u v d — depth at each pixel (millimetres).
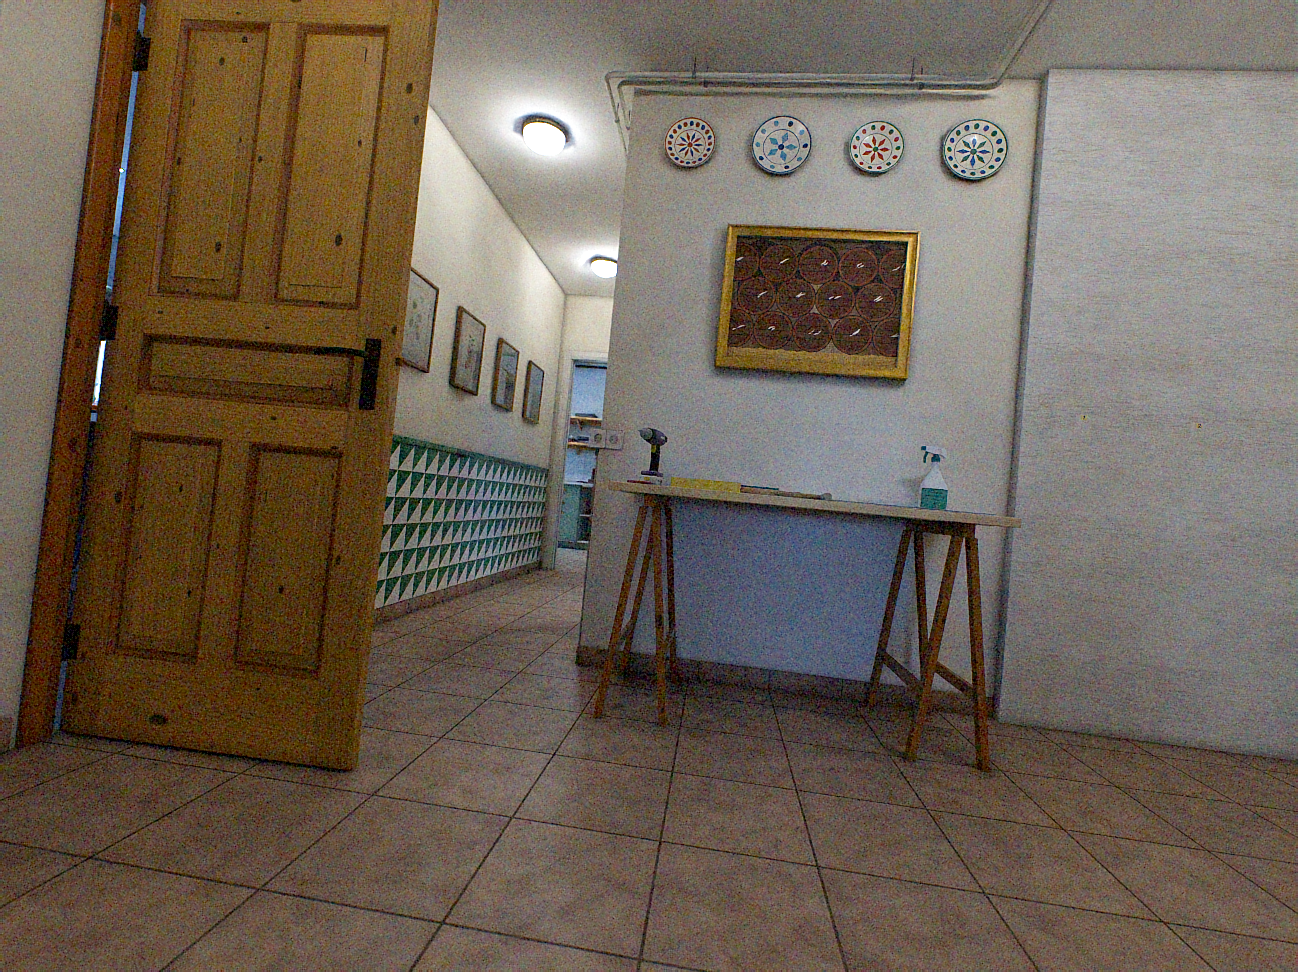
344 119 1515
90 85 1462
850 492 2476
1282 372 2256
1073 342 2344
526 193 3800
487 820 1307
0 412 1341
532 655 2642
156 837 1143
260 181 1525
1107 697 2281
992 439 2421
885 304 2464
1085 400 2331
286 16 1535
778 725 2061
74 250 1460
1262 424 2257
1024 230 2438
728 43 2417
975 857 1344
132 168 1554
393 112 1503
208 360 1521
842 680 2440
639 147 2634
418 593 3323
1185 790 1832
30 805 1206
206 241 1532
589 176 3526
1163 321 2310
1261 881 1356
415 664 2357
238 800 1294
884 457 2466
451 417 3545
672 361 2581
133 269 1543
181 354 1532
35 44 1343
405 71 1504
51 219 1406
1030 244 2417
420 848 1186
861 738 2012
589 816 1363
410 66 1504
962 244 2463
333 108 1518
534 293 4797
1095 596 2300
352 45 1524
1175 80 2338
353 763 1467
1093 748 2129
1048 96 2390
